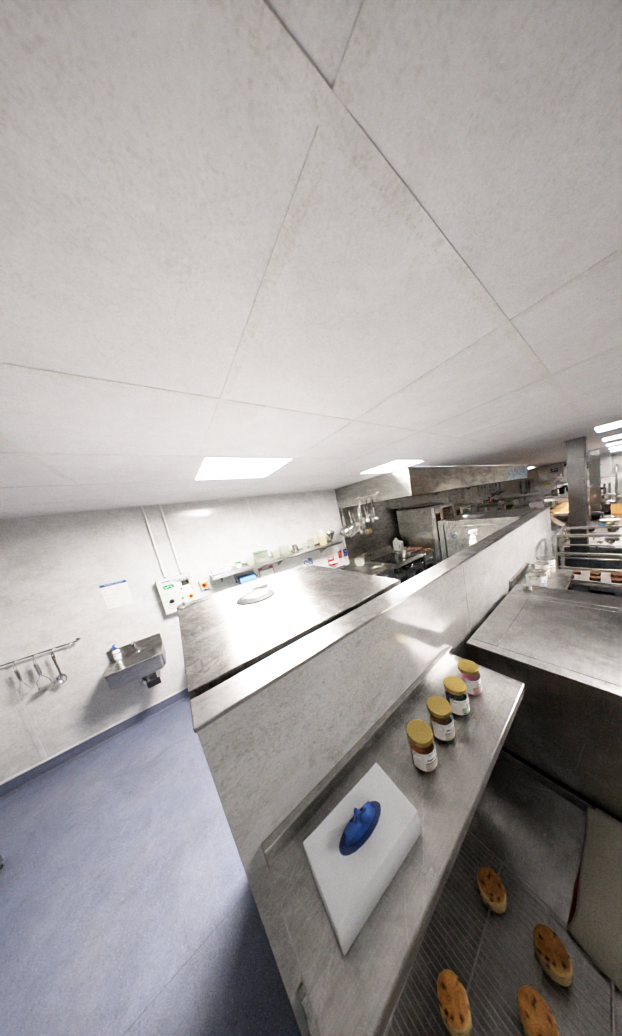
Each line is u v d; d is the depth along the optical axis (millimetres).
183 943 1068
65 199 259
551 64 225
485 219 347
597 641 835
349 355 603
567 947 531
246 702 446
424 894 391
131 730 2350
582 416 1734
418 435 1495
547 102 248
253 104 220
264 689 469
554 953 501
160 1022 901
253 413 828
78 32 177
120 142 228
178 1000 938
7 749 1910
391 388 815
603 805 719
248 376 618
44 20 171
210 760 407
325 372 658
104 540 2276
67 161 234
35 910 1245
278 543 3436
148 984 983
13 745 1929
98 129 219
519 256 413
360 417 1029
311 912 392
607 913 551
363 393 817
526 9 197
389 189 295
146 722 2422
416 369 722
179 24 180
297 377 659
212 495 2518
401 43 202
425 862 425
